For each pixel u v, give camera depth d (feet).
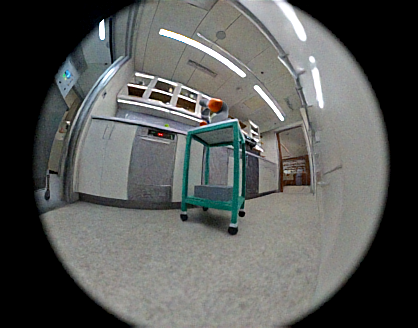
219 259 1.020
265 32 0.371
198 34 1.757
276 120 7.695
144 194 2.636
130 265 0.553
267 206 3.861
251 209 3.622
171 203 3.263
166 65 3.311
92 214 1.122
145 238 1.243
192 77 4.372
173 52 2.610
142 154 2.732
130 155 2.513
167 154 3.223
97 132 1.783
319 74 0.209
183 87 4.972
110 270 0.321
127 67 2.248
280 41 0.356
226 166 4.698
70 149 0.995
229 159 4.864
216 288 0.513
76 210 0.819
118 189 2.160
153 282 0.455
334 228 0.287
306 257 0.599
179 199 3.283
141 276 0.471
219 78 4.432
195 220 2.510
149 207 2.797
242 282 0.566
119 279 0.287
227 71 3.886
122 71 2.092
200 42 2.231
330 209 0.509
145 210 2.608
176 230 1.810
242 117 8.248
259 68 3.295
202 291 0.468
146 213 2.394
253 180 5.927
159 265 0.743
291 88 3.835
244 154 3.116
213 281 0.615
